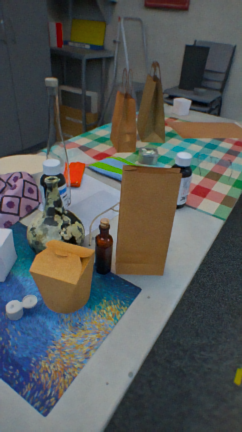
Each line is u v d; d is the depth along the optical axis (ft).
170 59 8.438
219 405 3.594
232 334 4.437
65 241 2.001
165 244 1.920
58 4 9.489
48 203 1.973
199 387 3.753
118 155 3.737
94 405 1.361
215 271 5.531
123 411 3.452
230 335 4.420
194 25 7.667
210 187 3.231
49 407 1.335
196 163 3.735
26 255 2.131
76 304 1.713
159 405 3.539
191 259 2.250
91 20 9.139
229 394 3.711
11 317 1.662
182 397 3.636
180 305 4.811
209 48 6.907
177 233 2.505
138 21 8.392
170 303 1.889
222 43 7.331
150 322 1.760
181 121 5.200
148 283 2.014
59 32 8.555
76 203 2.752
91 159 3.573
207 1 7.248
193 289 5.119
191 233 2.521
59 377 1.449
